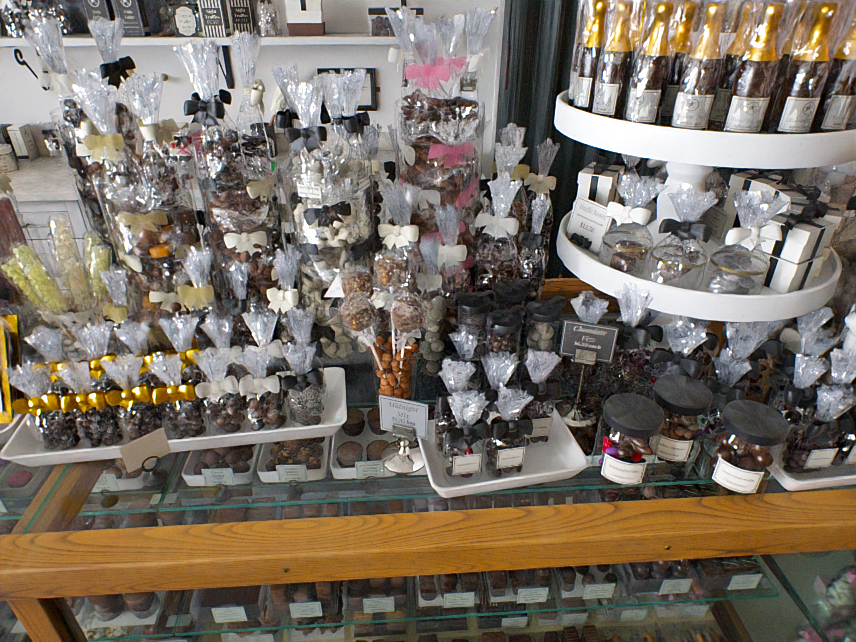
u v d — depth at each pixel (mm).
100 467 770
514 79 2284
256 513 1210
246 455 1071
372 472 1009
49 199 2010
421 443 717
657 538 638
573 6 2204
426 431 703
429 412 1125
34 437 748
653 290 755
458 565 639
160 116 2394
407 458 723
